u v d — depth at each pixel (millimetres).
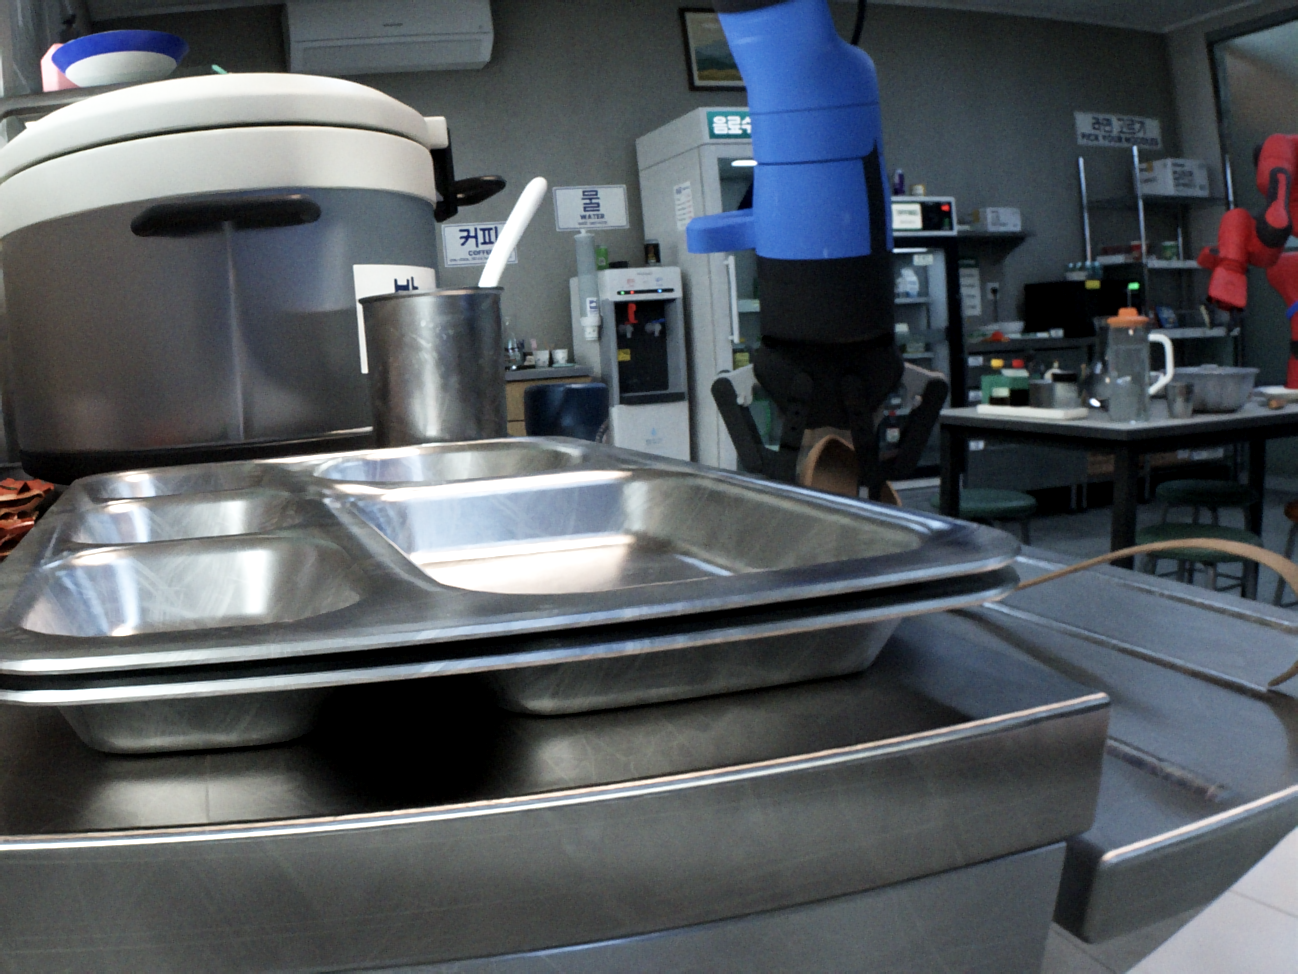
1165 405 1906
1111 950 1113
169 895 219
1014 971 211
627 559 387
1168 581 419
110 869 219
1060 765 203
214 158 730
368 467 596
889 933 212
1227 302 1705
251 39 4469
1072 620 394
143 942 220
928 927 211
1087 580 450
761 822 209
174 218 702
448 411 635
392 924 217
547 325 4531
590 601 225
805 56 415
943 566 211
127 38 1246
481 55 4269
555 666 245
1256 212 3669
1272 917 132
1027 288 4233
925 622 434
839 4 4250
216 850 217
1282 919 130
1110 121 4175
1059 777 203
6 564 347
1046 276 4313
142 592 353
